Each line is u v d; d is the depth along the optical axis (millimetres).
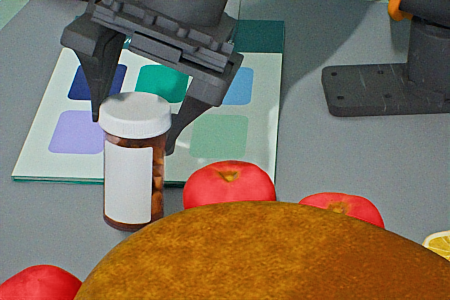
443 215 822
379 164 878
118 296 611
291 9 1103
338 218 654
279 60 1006
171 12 644
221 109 937
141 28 627
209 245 641
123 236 806
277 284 611
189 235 649
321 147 899
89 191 852
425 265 617
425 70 929
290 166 877
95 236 806
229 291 609
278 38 1040
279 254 631
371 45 1039
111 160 727
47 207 836
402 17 933
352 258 625
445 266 617
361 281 609
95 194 849
